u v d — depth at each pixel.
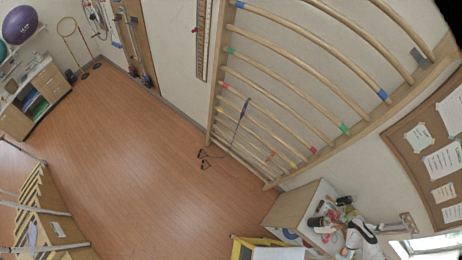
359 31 0.289
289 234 1.216
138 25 1.173
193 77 1.353
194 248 1.500
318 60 0.571
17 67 1.169
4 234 1.009
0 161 1.519
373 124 0.453
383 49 0.259
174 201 1.691
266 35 0.656
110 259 1.339
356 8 0.269
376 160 0.628
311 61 0.601
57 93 1.978
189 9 0.782
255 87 0.864
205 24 0.804
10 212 1.222
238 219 1.655
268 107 1.041
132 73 1.971
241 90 1.098
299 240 1.200
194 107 1.759
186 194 1.732
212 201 1.720
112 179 1.724
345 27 0.365
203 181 1.805
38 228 0.846
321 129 0.839
